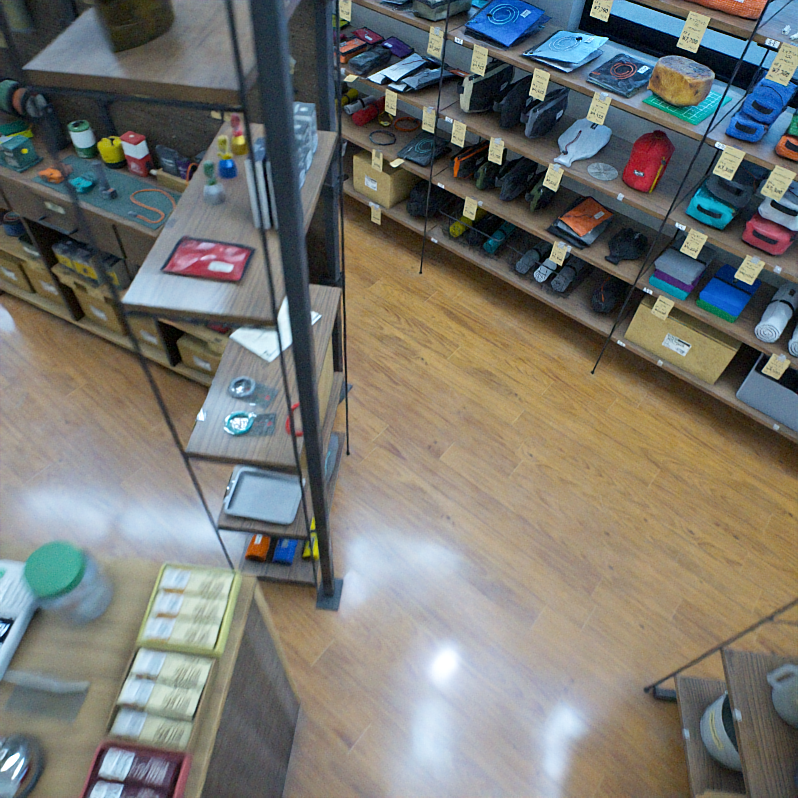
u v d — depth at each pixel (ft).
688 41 5.123
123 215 5.624
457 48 7.899
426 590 6.267
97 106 6.005
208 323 3.008
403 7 6.820
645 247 7.189
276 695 4.206
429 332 8.473
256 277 3.130
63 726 2.647
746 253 5.928
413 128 8.621
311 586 5.828
